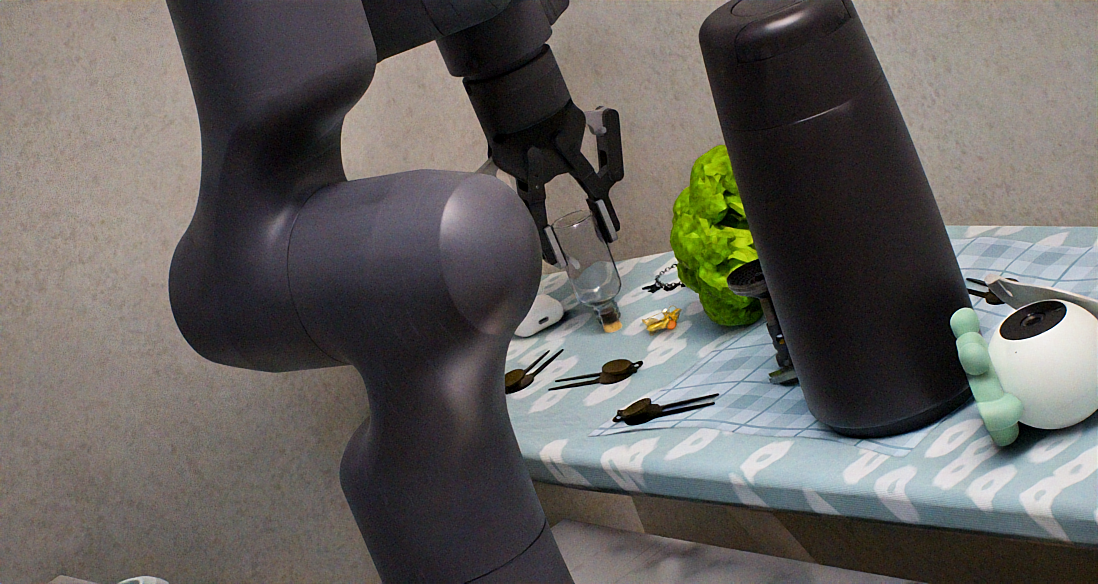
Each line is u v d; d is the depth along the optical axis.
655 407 1.902
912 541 2.367
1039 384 1.593
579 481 1.891
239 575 2.338
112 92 2.233
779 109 1.633
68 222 2.209
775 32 1.617
